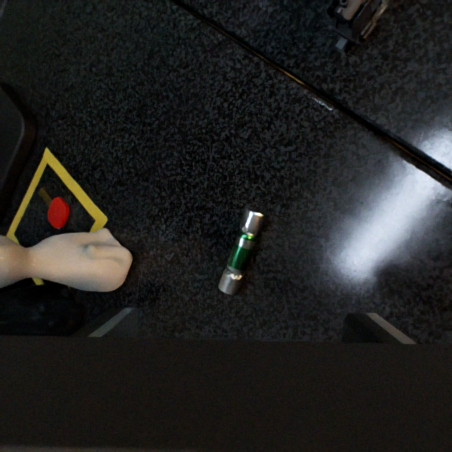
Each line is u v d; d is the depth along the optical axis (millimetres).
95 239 307
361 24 204
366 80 218
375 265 212
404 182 206
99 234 313
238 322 257
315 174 232
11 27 419
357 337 100
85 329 94
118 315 108
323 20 232
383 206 211
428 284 198
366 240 215
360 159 218
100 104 338
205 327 271
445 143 196
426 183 200
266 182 249
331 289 225
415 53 205
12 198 407
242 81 261
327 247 227
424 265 199
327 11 208
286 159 242
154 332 296
